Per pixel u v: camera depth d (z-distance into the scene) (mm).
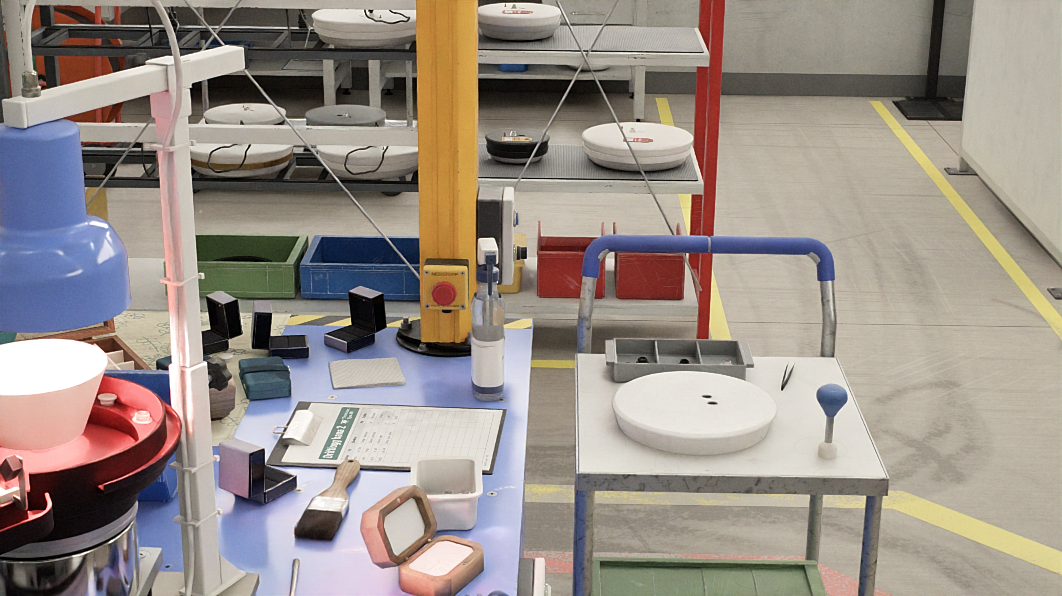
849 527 3865
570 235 6073
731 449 2421
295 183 4823
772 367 2751
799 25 8323
